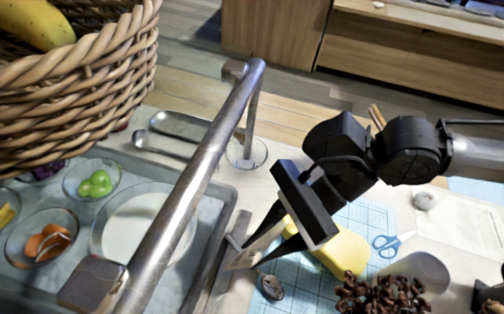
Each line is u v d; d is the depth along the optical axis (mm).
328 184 383
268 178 725
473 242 660
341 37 2398
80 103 129
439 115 2468
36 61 103
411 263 457
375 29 2274
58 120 125
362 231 646
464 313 549
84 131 145
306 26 2414
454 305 557
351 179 358
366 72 2561
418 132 307
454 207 726
